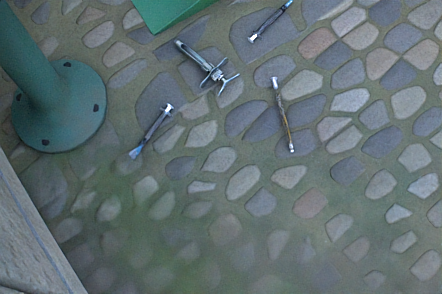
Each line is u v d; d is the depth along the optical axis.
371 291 0.939
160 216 0.980
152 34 1.090
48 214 0.982
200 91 1.052
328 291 0.939
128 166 1.009
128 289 0.939
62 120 1.000
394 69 1.063
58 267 0.723
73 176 1.003
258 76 1.061
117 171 1.006
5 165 0.806
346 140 1.021
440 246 0.960
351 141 1.020
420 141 1.019
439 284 0.940
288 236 0.969
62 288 0.681
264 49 1.078
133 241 0.964
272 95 1.049
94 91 1.032
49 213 0.982
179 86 1.056
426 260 0.953
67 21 1.102
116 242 0.967
